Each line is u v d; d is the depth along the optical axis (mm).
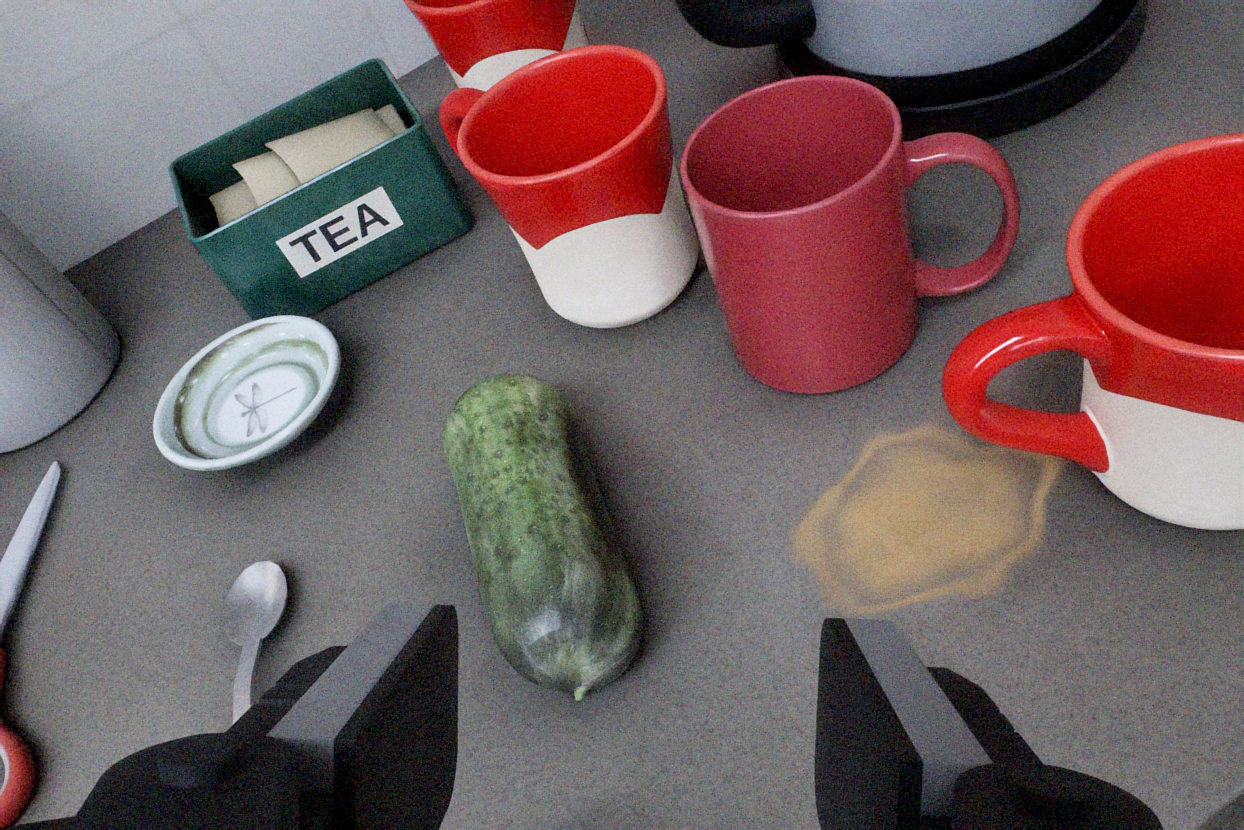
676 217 462
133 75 625
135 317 615
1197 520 337
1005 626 348
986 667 342
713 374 457
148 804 64
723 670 367
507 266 546
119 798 65
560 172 409
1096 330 301
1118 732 318
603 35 665
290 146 560
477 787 366
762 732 349
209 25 630
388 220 547
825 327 400
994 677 339
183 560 478
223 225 514
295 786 68
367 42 683
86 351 566
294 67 669
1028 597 352
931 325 439
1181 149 322
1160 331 370
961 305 441
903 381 424
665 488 425
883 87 505
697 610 385
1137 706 321
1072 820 64
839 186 439
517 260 547
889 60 492
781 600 378
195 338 584
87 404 570
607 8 685
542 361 493
